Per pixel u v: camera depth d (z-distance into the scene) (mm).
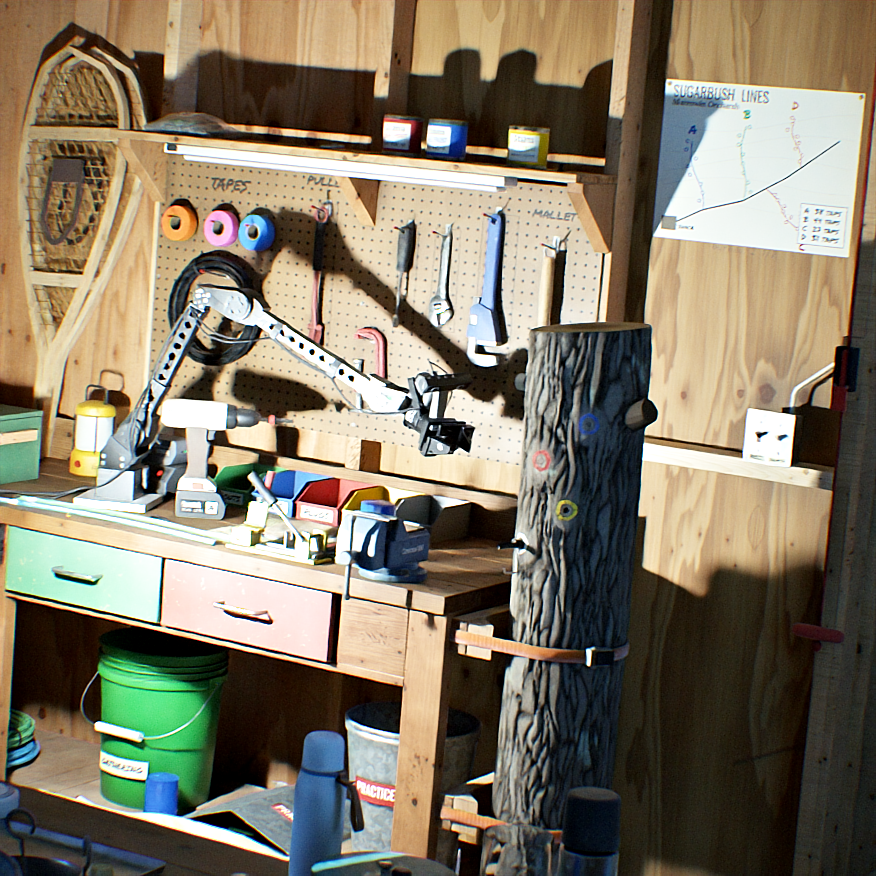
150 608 5208
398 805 4931
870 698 5154
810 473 5086
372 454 5719
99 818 3685
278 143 5673
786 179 5162
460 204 5475
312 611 4987
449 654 4870
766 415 5125
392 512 5224
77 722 6288
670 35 5282
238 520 5460
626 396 4707
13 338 6316
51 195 6167
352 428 5667
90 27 6116
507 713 4845
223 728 6042
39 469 5930
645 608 5406
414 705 4895
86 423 5868
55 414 6125
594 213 5201
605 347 4692
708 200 5259
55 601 5371
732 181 5227
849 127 5080
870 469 5073
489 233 5418
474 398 5489
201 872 3476
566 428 4716
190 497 5435
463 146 5353
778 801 5268
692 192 5278
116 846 3558
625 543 4792
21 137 6257
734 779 5319
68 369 6226
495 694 5624
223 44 5905
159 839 3607
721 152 5236
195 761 5631
